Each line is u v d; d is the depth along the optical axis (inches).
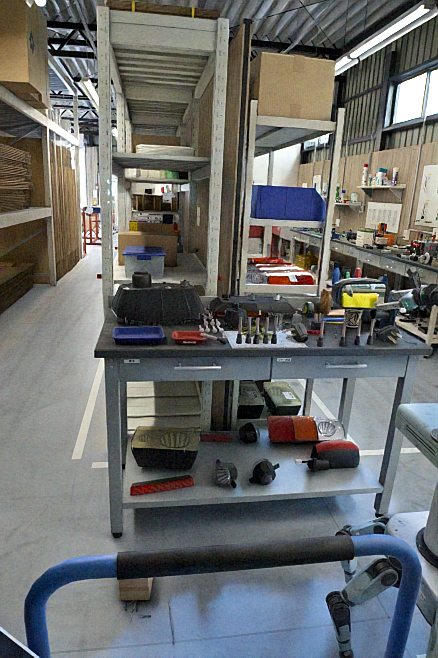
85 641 54.36
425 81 210.16
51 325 181.00
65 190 281.71
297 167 383.08
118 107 113.44
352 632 57.22
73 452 94.55
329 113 81.60
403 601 25.50
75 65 377.16
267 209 84.72
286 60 77.48
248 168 79.64
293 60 77.69
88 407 114.53
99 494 81.88
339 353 65.82
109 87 72.38
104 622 57.06
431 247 188.40
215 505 80.60
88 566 21.51
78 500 79.94
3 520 73.88
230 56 84.06
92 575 21.45
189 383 118.87
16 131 279.55
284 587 63.85
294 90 79.31
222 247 93.49
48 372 134.92
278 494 73.53
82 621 56.99
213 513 78.52
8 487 82.23
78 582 62.88
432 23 206.85
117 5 75.42
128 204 163.78
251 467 80.53
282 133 96.28
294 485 75.96
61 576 21.28
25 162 205.39
